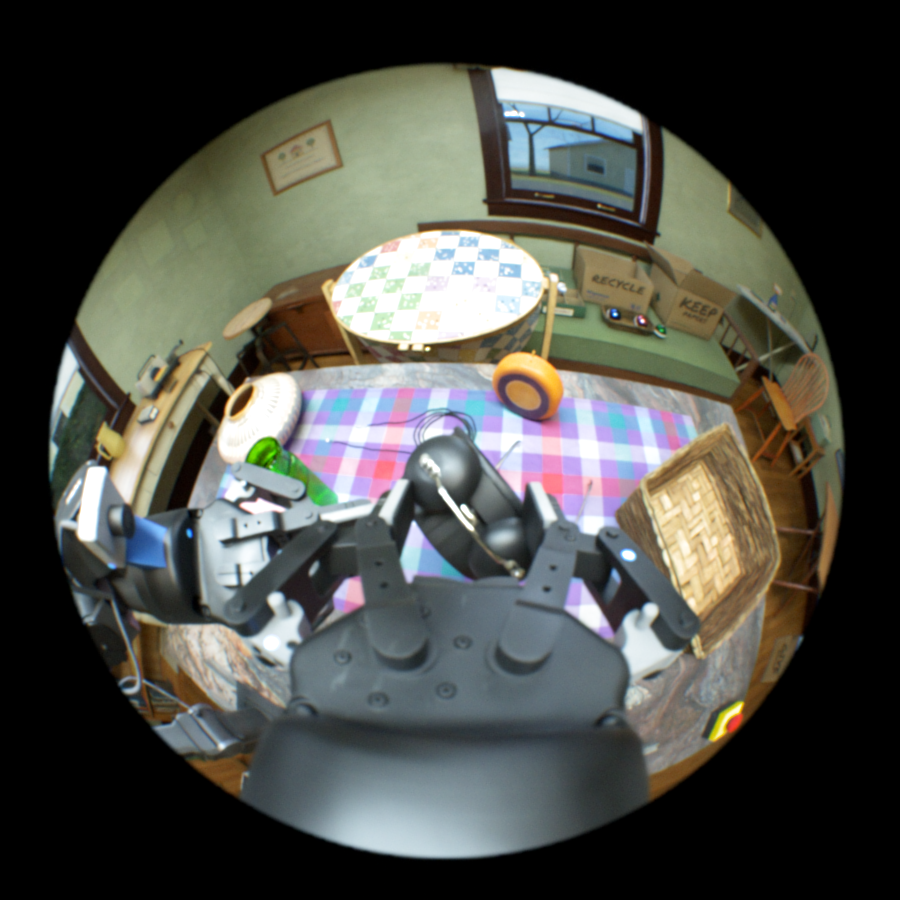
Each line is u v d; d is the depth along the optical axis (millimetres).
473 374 558
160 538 87
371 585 67
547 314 680
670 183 519
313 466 499
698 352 918
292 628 62
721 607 246
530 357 404
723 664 204
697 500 370
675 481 395
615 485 415
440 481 132
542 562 74
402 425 517
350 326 692
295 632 61
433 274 665
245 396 543
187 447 1369
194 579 101
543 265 1335
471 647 55
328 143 673
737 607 204
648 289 895
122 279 398
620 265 1056
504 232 1269
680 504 375
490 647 54
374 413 539
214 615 99
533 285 610
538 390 415
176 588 84
